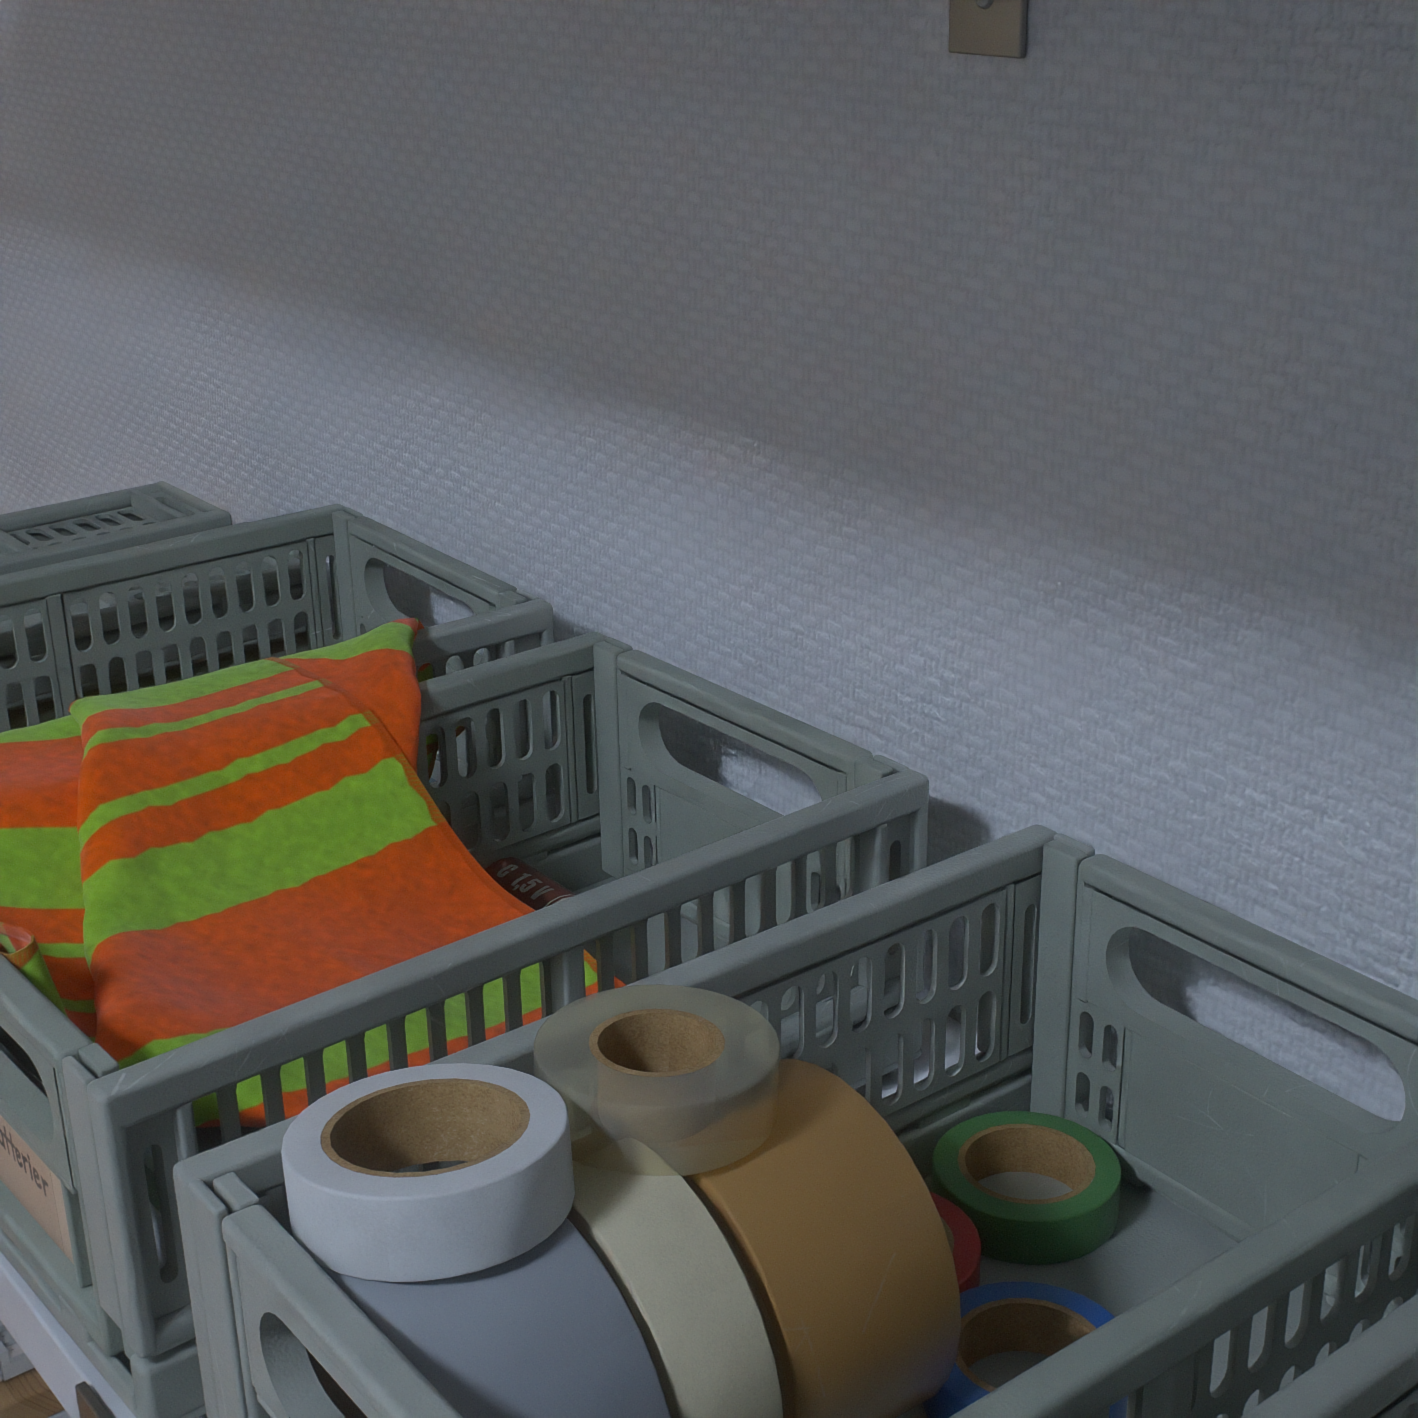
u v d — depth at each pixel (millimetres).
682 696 693
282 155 918
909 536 651
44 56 1102
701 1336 426
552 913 543
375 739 664
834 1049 550
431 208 829
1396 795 528
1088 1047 590
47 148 1131
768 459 698
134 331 1099
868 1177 462
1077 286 570
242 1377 443
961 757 658
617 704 727
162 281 1054
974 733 650
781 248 665
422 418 878
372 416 913
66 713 835
